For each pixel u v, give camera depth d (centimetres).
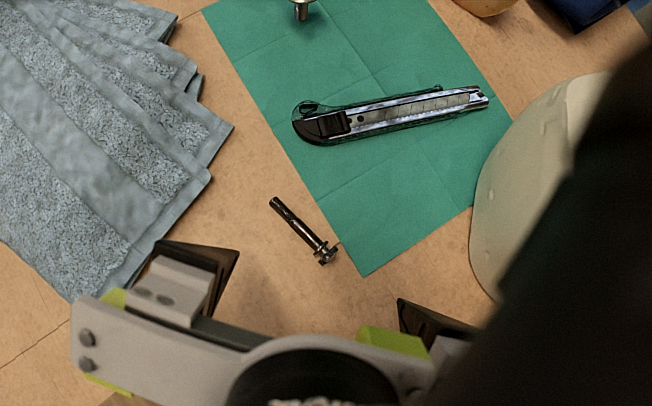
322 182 25.0
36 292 21.7
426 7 27.8
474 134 26.8
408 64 26.9
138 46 22.4
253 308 23.7
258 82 25.4
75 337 9.5
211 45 25.5
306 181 24.9
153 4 25.4
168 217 22.7
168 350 9.7
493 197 22.4
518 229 19.0
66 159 20.0
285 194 24.8
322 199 24.9
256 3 26.2
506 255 20.3
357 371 9.2
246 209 24.4
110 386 10.5
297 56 26.0
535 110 18.9
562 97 16.5
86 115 20.5
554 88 18.0
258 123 25.2
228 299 23.5
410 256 25.3
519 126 20.3
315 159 25.2
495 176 22.3
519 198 19.3
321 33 26.4
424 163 26.0
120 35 22.3
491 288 23.9
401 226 25.3
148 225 22.2
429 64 27.1
